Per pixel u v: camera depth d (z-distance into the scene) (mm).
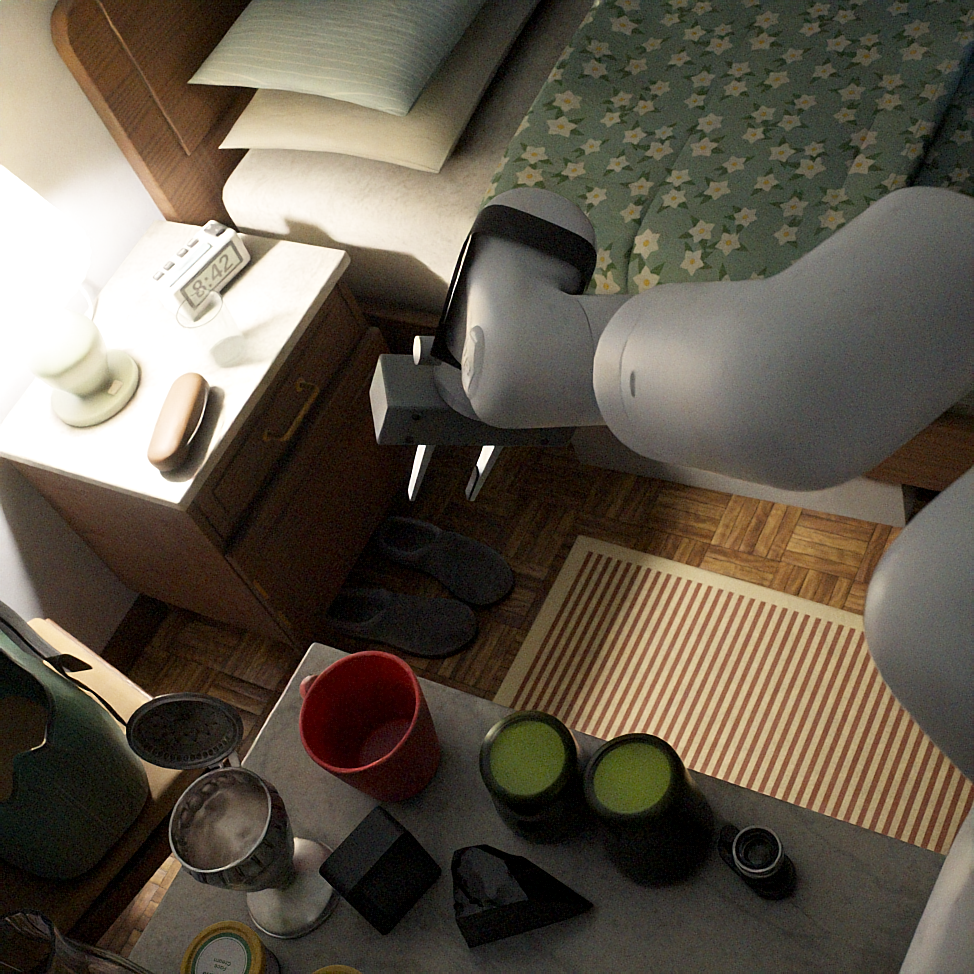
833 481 550
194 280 2084
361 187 2183
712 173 1903
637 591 2273
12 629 1809
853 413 530
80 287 2167
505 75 2236
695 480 2372
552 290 797
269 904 1156
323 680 1174
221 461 2001
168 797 1769
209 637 2486
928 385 540
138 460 1979
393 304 2312
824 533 2239
